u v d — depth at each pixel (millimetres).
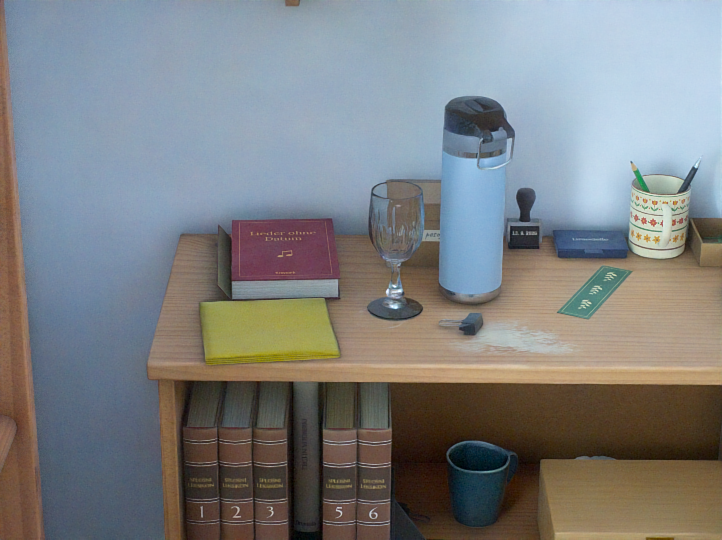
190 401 2233
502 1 2290
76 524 2614
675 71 2327
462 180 2118
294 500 2315
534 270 2295
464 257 2157
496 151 2109
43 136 2368
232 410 2183
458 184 2123
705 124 2357
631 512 2241
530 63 2324
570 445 2535
